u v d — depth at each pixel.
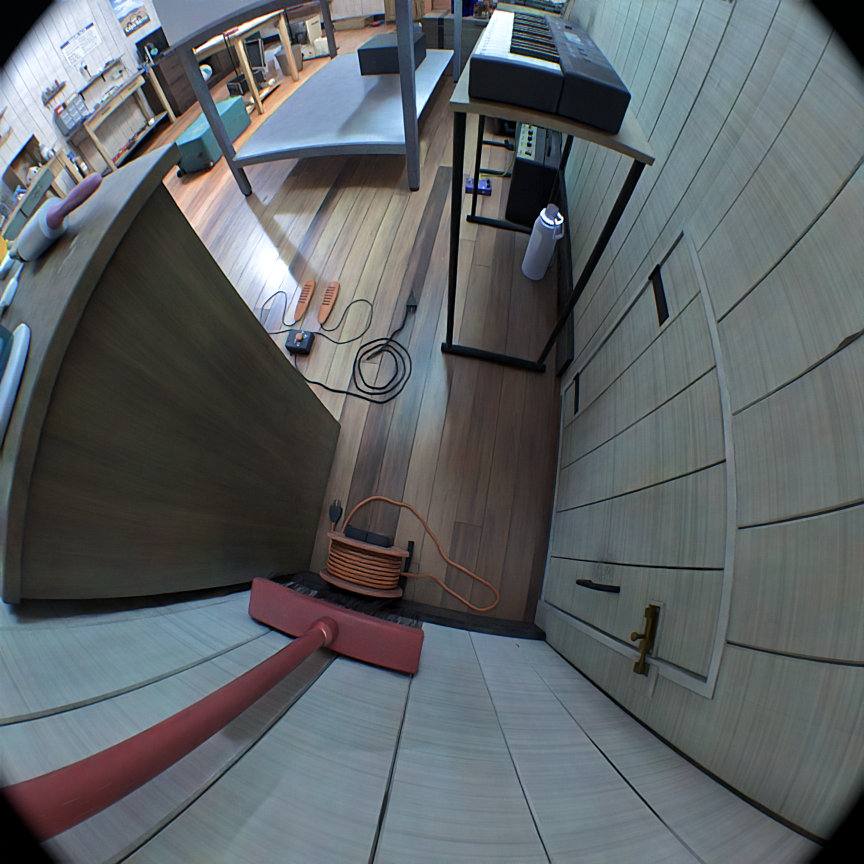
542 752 0.233
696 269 0.325
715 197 0.264
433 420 0.948
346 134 1.041
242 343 0.431
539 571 0.829
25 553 0.111
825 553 0.110
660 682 0.270
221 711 0.142
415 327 1.033
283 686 0.270
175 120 1.891
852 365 0.097
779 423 0.186
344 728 0.233
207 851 0.058
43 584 0.126
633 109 0.459
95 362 0.190
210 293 0.338
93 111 1.016
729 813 0.076
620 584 0.438
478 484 0.897
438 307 1.053
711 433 0.294
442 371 0.989
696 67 0.214
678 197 0.353
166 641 0.237
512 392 0.968
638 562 0.404
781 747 0.078
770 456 0.194
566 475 0.803
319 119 1.106
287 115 1.154
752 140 0.166
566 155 0.799
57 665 0.094
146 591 0.272
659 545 0.362
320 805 0.130
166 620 0.278
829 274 0.111
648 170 0.440
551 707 0.337
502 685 0.405
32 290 0.157
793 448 0.165
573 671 0.478
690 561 0.291
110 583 0.216
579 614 0.551
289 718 0.219
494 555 0.845
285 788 0.134
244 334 0.432
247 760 0.145
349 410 0.960
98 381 0.197
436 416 0.951
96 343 0.187
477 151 0.875
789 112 0.093
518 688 0.398
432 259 1.112
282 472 0.628
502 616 0.800
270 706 0.225
